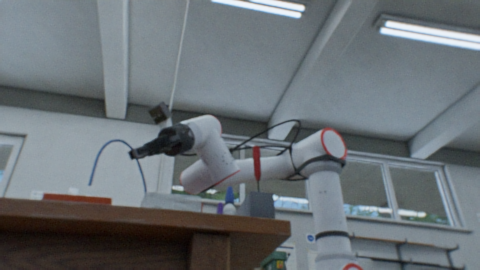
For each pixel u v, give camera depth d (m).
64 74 4.273
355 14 3.242
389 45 3.860
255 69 4.162
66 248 0.744
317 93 4.502
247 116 4.909
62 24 3.680
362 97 4.560
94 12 3.552
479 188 5.276
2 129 4.210
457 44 3.723
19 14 3.598
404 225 4.730
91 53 3.992
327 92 4.485
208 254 0.729
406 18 3.559
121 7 3.204
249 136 4.855
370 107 4.725
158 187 4.245
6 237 0.733
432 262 4.570
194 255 0.723
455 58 4.017
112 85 4.048
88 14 3.573
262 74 4.229
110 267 0.744
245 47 3.888
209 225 0.737
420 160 5.297
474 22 3.631
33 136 4.243
